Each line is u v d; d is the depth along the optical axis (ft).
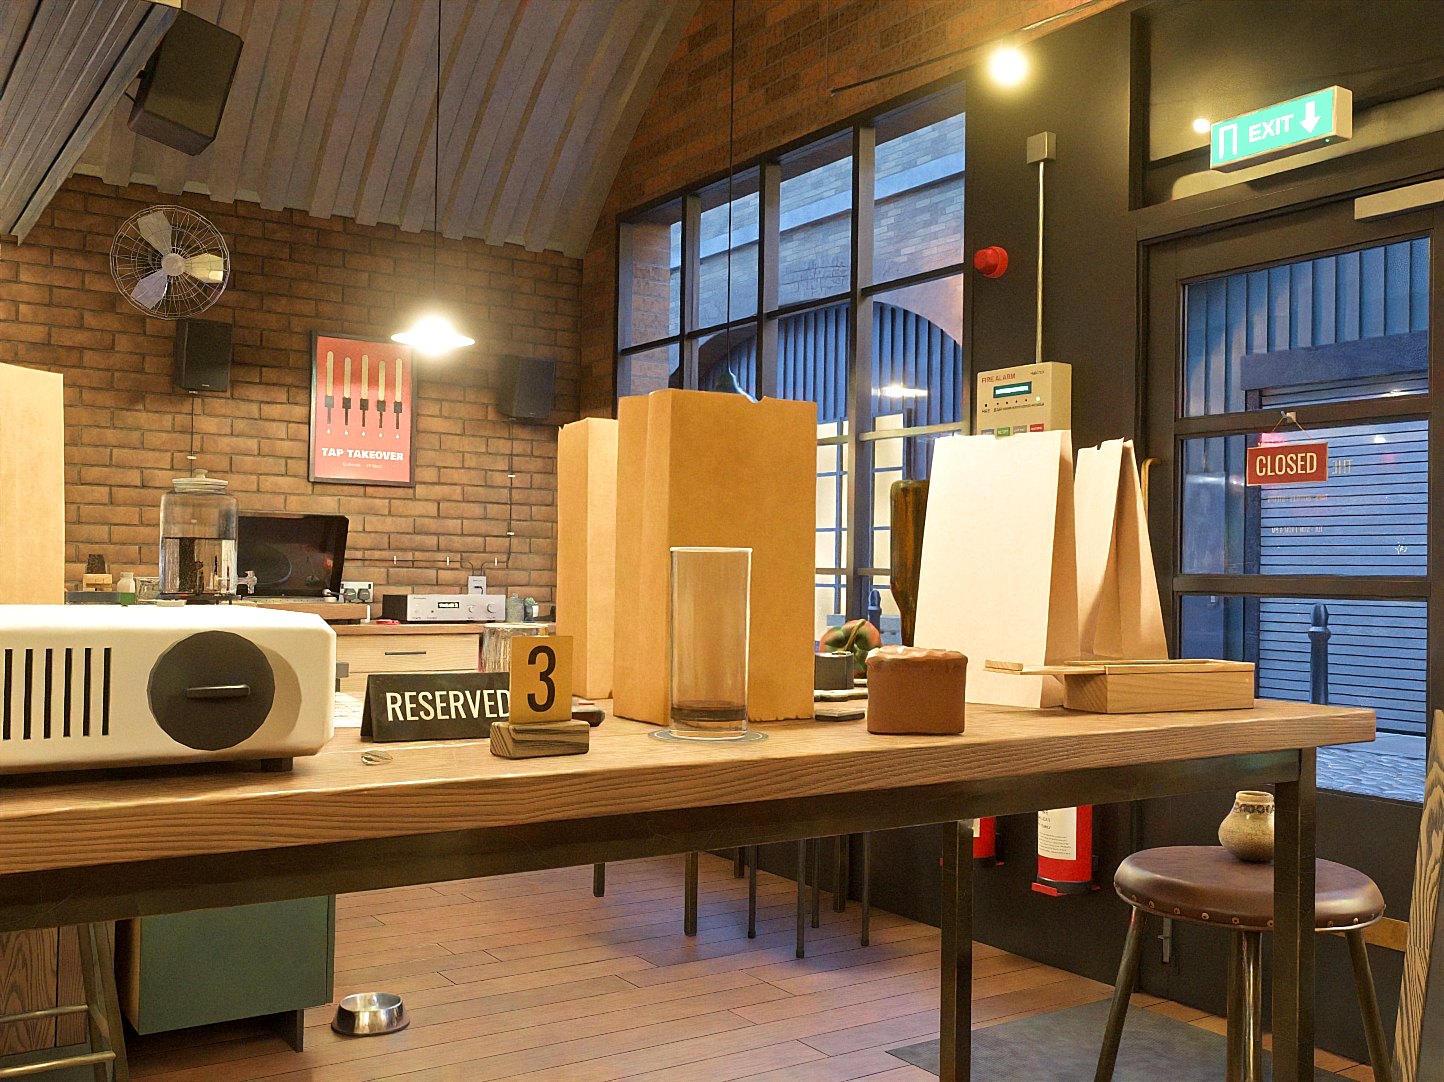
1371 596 10.568
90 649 2.548
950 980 5.870
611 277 20.479
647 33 18.860
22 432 3.501
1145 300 12.364
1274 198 11.199
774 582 3.899
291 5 16.827
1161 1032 11.142
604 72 19.019
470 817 2.752
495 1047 10.581
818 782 3.244
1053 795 3.875
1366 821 10.539
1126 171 12.528
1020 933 13.385
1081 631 4.933
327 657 2.787
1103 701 4.269
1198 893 5.463
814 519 3.984
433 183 19.325
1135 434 12.336
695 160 18.601
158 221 16.793
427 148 18.903
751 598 3.846
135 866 2.522
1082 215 12.950
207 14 16.445
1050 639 4.591
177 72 10.449
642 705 3.812
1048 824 12.386
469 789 2.751
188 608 3.037
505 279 20.509
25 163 12.549
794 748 3.297
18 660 2.461
